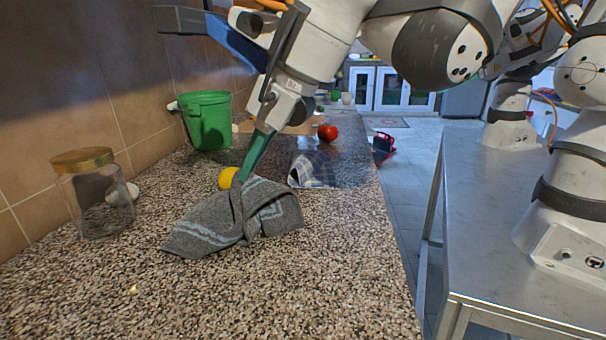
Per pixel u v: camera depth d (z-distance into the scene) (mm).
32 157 443
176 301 342
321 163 705
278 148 827
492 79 726
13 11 411
